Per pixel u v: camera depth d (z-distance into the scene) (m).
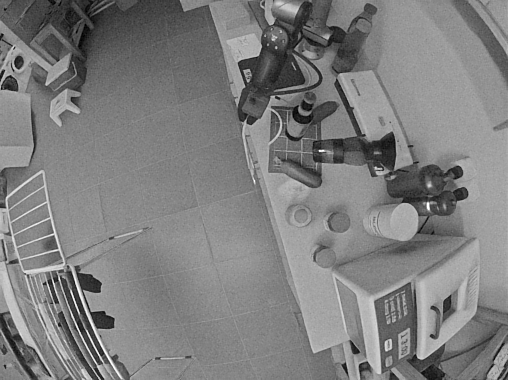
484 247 0.388
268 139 0.681
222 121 1.645
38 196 1.583
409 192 0.531
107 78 1.729
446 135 0.494
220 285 1.493
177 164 1.605
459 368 0.348
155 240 1.534
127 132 1.646
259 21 0.727
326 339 0.598
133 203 1.570
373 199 0.656
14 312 0.607
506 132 0.252
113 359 0.657
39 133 1.677
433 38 0.379
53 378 0.542
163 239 1.535
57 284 0.635
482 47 0.216
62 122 1.680
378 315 0.352
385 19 0.527
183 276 1.501
